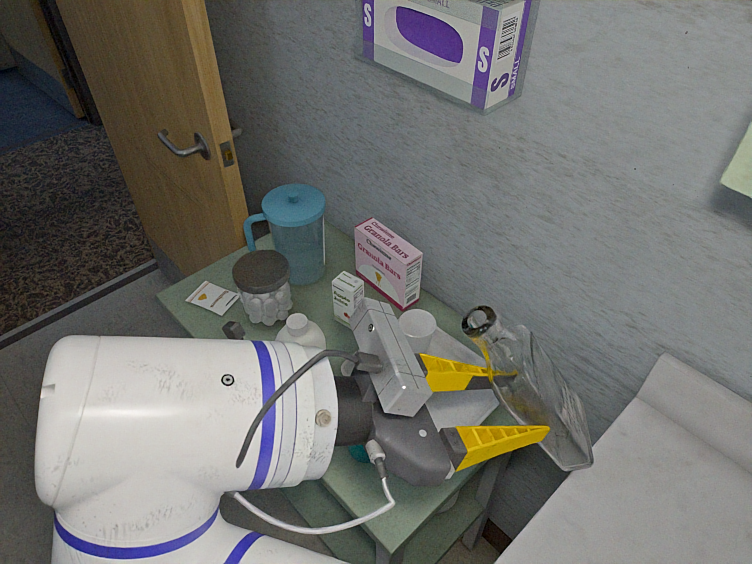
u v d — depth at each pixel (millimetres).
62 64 3081
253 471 335
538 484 1243
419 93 910
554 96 729
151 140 1534
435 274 1133
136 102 1471
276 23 1108
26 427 1835
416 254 1049
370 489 861
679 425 817
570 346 943
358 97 1033
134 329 2137
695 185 650
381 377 358
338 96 1077
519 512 1375
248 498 1664
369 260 1128
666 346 796
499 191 887
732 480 757
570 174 771
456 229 1013
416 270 1072
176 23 1038
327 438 352
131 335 2116
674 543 698
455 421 942
